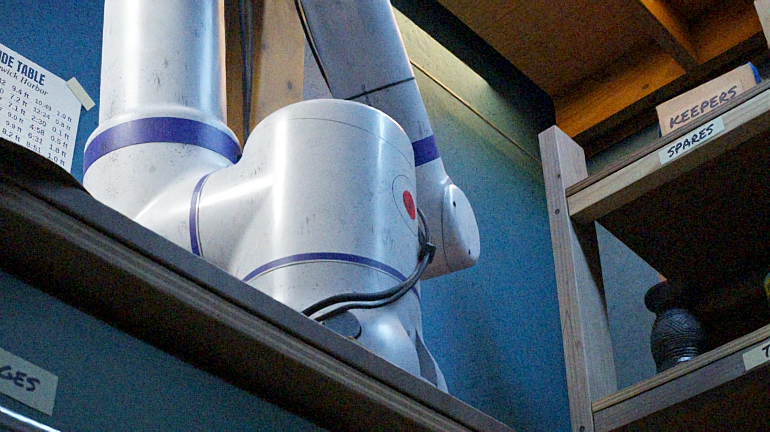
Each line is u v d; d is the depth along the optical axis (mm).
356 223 926
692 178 1794
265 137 1004
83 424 608
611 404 1605
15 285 612
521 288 2285
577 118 2563
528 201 2463
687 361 1535
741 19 2299
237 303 696
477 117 2455
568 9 2422
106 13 1189
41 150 1500
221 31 1190
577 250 1801
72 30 1640
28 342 604
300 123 988
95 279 646
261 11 1762
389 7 1309
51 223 614
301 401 756
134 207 1033
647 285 2323
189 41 1137
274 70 1710
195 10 1159
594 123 2515
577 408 1648
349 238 916
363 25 1283
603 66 2558
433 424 790
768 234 1908
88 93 1612
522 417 2096
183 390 672
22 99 1511
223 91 1159
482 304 2151
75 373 619
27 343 603
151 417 645
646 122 2513
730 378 1470
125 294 658
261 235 942
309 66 2053
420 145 1307
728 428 1665
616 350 2314
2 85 1493
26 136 1490
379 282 903
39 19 1598
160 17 1140
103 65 1162
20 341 600
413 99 1308
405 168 1001
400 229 952
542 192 2532
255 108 1644
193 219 990
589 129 2528
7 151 608
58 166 619
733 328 2028
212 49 1157
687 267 1997
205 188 1006
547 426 2148
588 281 1786
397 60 1300
